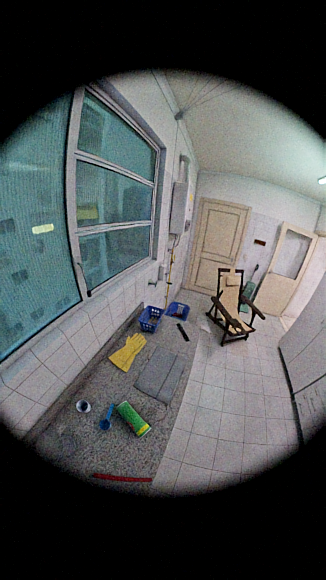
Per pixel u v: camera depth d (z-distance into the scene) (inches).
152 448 12.22
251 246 89.31
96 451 10.18
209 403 41.86
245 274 100.69
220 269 77.45
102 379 22.71
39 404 11.11
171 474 17.82
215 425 33.05
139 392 21.63
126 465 9.20
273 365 55.29
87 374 22.23
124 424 15.44
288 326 84.50
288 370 46.56
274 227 75.33
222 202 83.19
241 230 87.39
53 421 12.08
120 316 33.64
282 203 64.88
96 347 25.71
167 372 26.28
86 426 13.47
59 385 15.64
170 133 27.45
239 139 31.53
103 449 10.77
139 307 42.54
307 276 76.21
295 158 27.17
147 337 35.27
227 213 86.49
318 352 32.39
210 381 51.52
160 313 41.29
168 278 73.47
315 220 57.04
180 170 45.75
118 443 12.22
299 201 57.84
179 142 35.44
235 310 82.91
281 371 50.74
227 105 16.92
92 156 14.18
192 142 42.37
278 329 82.10
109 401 18.84
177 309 93.05
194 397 44.72
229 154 45.79
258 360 59.93
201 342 73.48
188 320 90.13
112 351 29.67
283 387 42.12
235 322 59.20
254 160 43.28
